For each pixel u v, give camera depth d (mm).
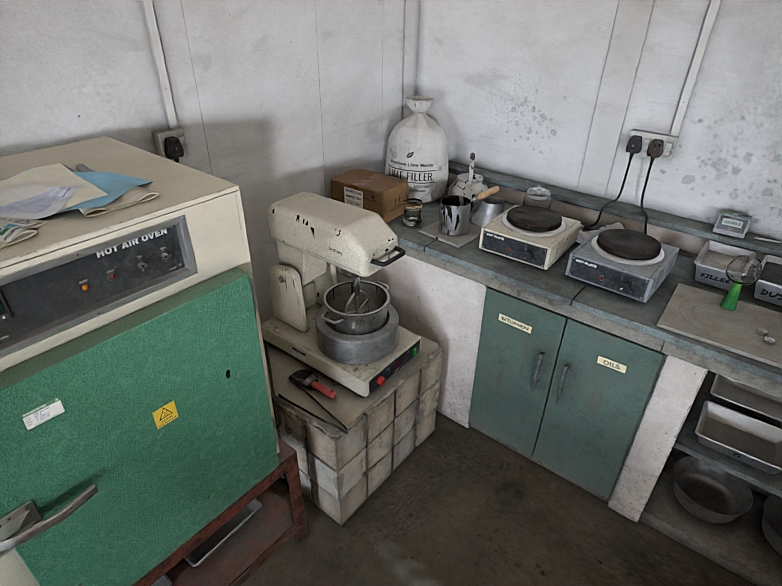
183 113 1636
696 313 1556
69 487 972
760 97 1687
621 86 1927
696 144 1858
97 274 944
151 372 1026
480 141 2407
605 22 1880
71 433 936
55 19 1287
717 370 1461
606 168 2086
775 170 1743
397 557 1781
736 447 1691
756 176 1784
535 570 1748
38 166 1185
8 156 1245
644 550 1814
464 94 2358
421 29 2359
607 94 1969
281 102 1920
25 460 886
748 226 1798
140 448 1072
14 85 1269
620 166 2056
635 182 2045
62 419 912
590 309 1609
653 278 1563
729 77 1717
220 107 1730
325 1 1915
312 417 1688
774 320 1530
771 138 1713
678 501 1917
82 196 992
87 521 1032
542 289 1691
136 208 982
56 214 953
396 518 1909
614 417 1747
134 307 1006
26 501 914
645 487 1808
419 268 2065
